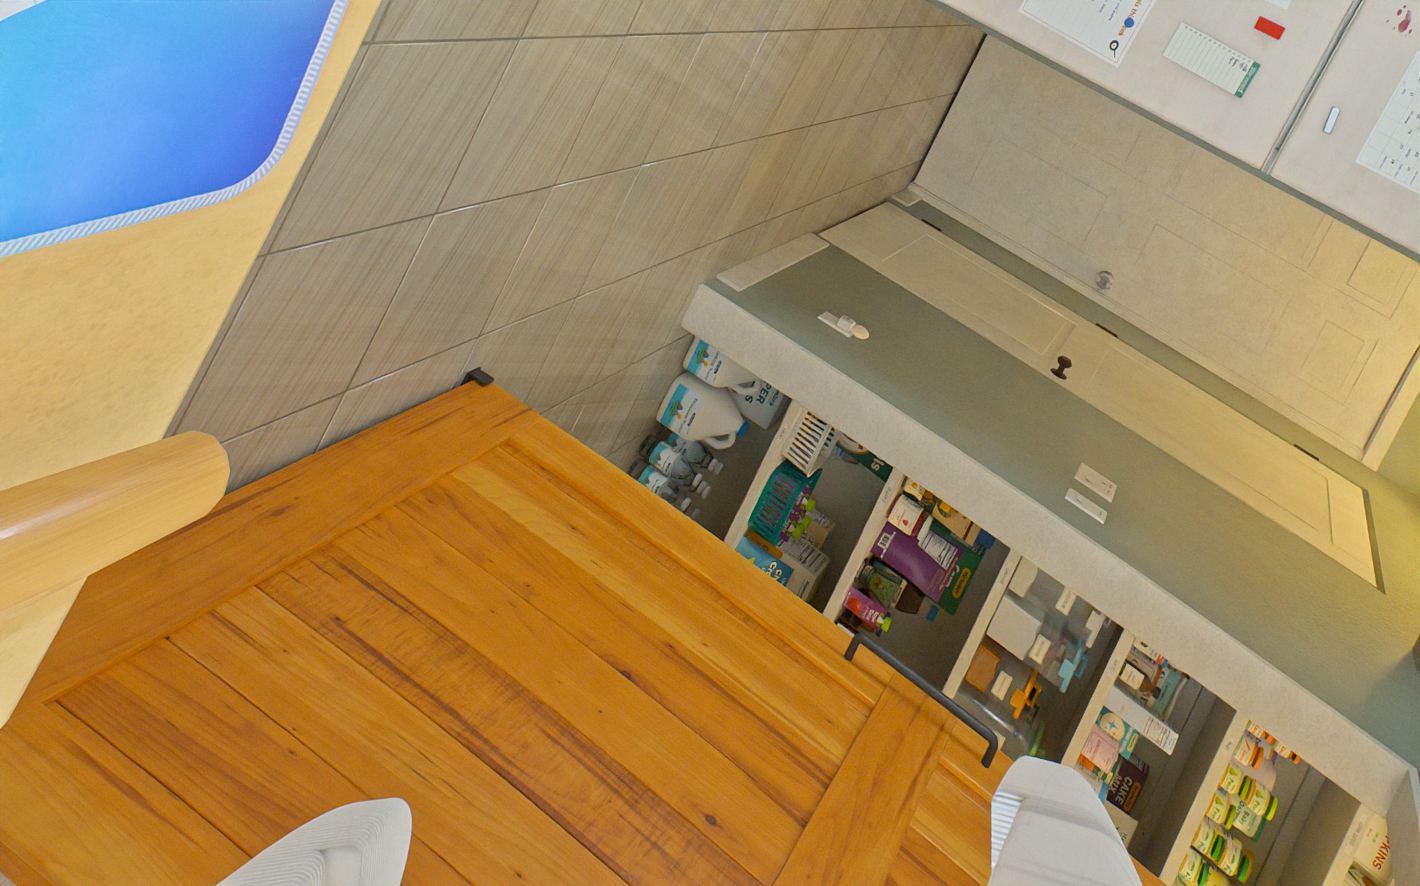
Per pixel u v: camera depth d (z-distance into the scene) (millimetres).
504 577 2118
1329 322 4937
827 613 3533
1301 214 4967
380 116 1897
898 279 4333
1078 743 3338
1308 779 3547
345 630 1900
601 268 2883
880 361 3630
